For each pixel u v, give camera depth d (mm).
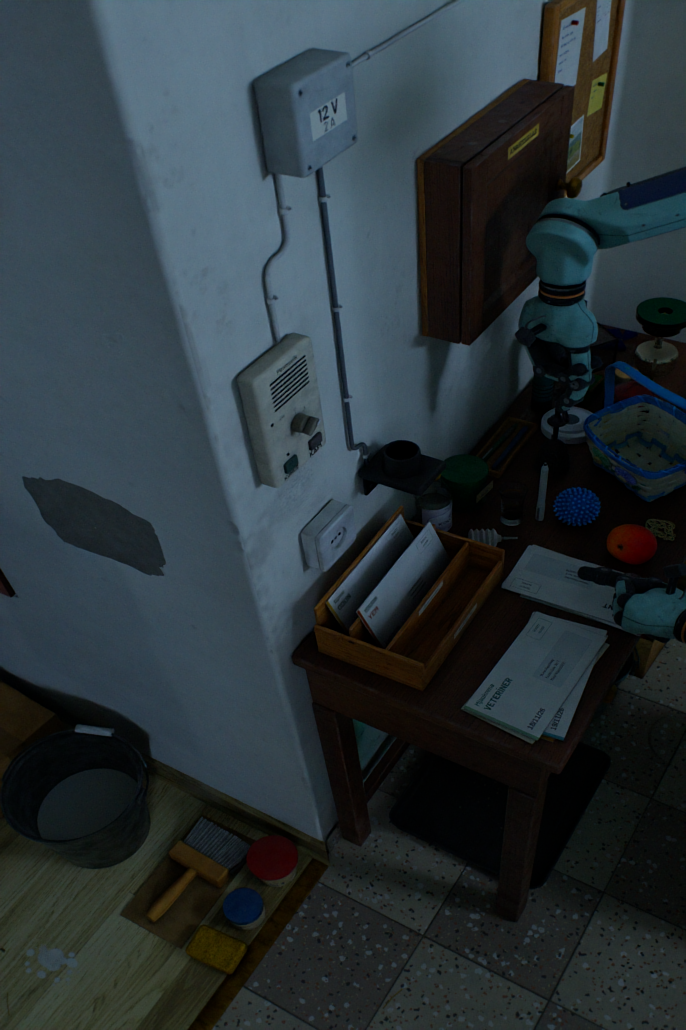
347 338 1253
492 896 1963
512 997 1822
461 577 1567
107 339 1049
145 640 1663
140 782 1935
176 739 1998
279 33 910
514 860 1681
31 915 1998
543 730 1350
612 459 1620
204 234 934
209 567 1331
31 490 1432
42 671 2115
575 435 1783
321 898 1983
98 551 1475
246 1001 1848
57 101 823
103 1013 1850
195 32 821
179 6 795
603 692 1400
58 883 2044
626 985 1824
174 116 840
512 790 1480
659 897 1939
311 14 938
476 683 1425
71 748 2062
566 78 1478
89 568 1548
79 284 1000
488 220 1298
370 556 1490
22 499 1480
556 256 1267
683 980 1823
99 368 1100
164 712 1907
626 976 1835
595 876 1978
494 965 1866
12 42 799
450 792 2130
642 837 2032
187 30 813
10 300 1088
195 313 971
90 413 1185
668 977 1829
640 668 2288
